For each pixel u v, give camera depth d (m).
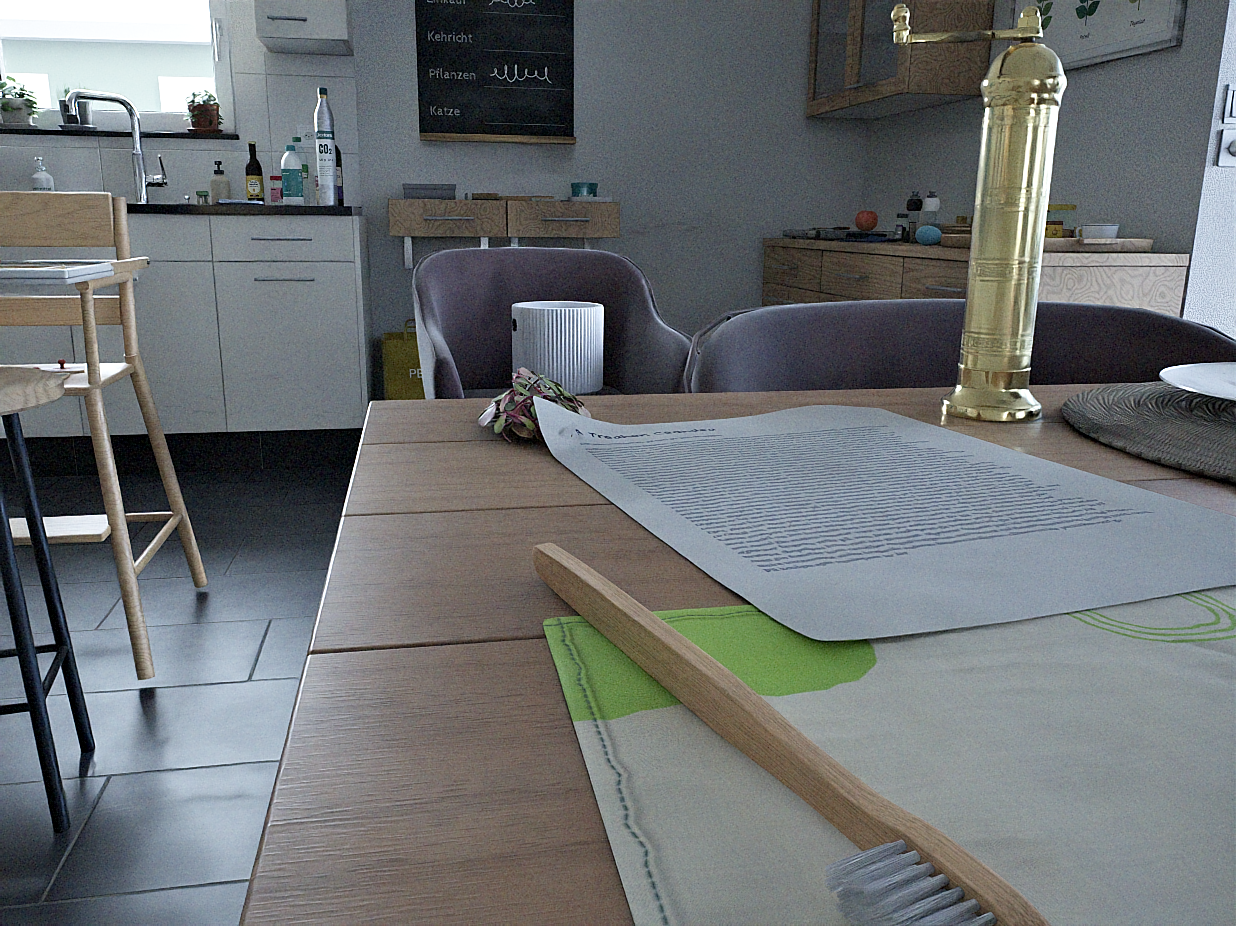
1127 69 2.628
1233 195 2.413
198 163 3.674
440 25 3.717
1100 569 0.312
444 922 0.154
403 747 0.205
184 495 3.137
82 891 1.299
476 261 2.360
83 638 2.073
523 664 0.244
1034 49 0.513
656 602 0.284
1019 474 0.428
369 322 3.746
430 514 0.366
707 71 3.960
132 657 1.986
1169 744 0.208
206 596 2.308
